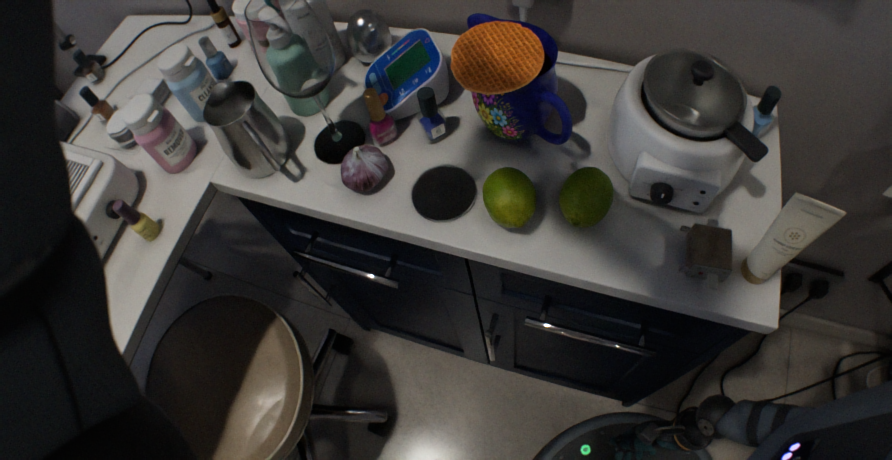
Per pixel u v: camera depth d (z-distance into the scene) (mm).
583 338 578
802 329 1146
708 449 1054
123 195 586
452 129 610
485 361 1121
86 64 729
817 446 219
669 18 558
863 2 416
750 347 1153
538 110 519
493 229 540
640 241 515
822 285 890
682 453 872
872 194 659
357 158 547
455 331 946
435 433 1154
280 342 807
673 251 505
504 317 755
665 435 616
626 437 771
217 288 1399
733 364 1140
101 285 87
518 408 1162
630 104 481
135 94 684
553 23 634
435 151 597
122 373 97
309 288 845
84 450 85
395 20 721
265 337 810
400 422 1174
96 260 87
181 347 812
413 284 756
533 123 535
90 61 737
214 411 750
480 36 500
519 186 498
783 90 577
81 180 549
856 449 178
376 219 562
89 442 88
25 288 64
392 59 621
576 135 587
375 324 1156
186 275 1432
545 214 542
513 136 559
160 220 599
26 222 61
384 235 575
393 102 598
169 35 799
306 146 624
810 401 1062
